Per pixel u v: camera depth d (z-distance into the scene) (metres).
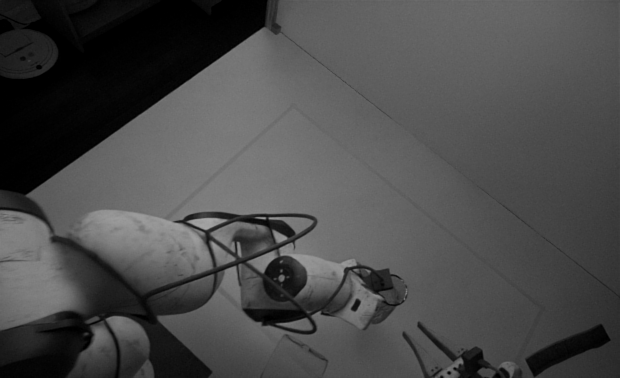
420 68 1.211
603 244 1.225
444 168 1.397
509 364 0.669
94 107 2.058
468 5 0.990
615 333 1.269
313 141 1.332
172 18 2.399
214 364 1.001
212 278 0.469
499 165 1.272
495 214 1.362
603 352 1.233
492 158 1.271
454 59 1.117
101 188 1.124
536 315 1.238
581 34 0.876
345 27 1.288
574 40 0.893
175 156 1.209
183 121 1.263
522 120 1.112
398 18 1.141
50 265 0.359
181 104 1.287
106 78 2.141
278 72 1.421
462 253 1.274
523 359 1.171
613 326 1.278
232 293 1.080
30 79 1.982
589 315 1.276
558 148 1.100
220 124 1.286
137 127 1.222
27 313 0.323
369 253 1.209
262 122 1.322
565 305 1.273
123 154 1.178
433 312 1.174
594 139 1.018
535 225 1.350
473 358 0.673
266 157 1.271
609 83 0.908
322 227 1.212
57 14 2.001
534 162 1.181
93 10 2.185
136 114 2.090
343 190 1.279
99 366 0.561
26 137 1.921
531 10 0.907
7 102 1.973
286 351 1.048
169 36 2.340
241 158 1.252
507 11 0.941
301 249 1.170
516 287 1.264
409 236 1.260
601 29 0.846
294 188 1.247
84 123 2.011
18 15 2.113
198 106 1.297
